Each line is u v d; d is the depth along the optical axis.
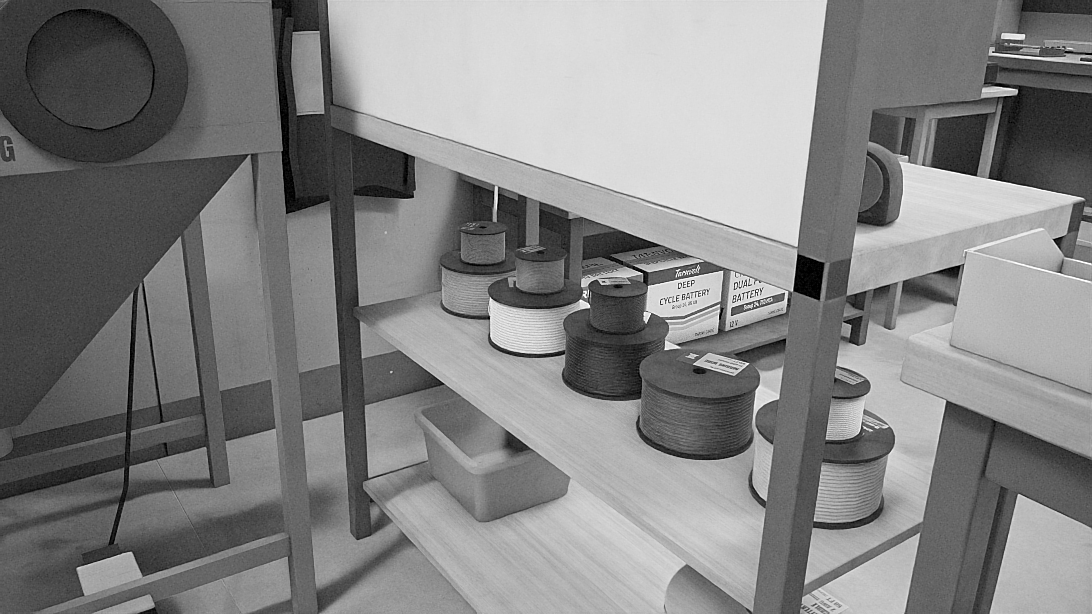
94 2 1.139
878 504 1.064
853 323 2.925
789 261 0.771
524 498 1.723
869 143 0.854
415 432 2.309
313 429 2.311
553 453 1.190
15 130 1.140
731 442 1.189
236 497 2.002
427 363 1.462
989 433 0.669
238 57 1.274
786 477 0.819
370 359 2.417
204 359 1.934
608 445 1.212
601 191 0.970
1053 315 0.605
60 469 2.026
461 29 1.157
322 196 2.136
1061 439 0.603
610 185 0.962
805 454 0.803
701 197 0.851
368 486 1.804
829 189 0.723
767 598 0.869
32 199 1.210
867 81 0.700
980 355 0.654
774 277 0.789
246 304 2.170
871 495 1.040
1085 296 0.586
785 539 0.835
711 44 0.806
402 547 1.842
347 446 1.798
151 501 1.979
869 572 1.796
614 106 0.933
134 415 2.089
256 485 2.052
